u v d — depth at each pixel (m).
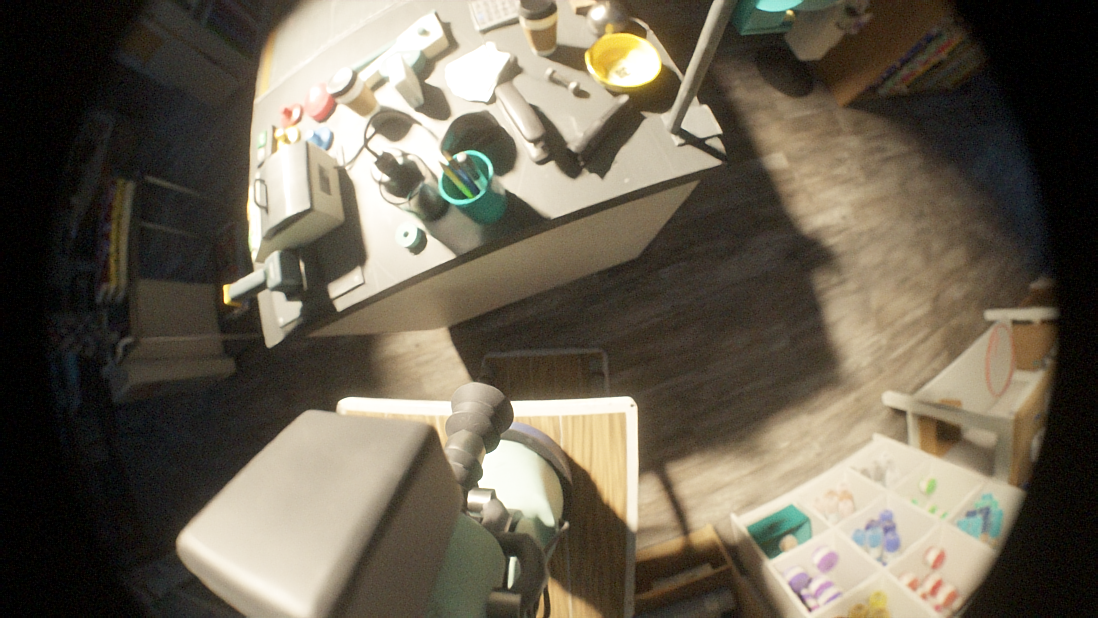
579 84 0.456
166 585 0.719
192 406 1.689
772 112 1.295
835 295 1.235
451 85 0.490
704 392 1.300
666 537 1.286
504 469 0.313
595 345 1.361
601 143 0.462
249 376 1.591
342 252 0.501
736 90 1.321
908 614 0.387
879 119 1.204
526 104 0.420
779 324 1.269
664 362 1.325
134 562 1.250
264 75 0.574
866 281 1.212
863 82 1.010
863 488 0.964
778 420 1.251
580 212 0.481
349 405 0.439
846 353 1.217
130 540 1.752
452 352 1.429
